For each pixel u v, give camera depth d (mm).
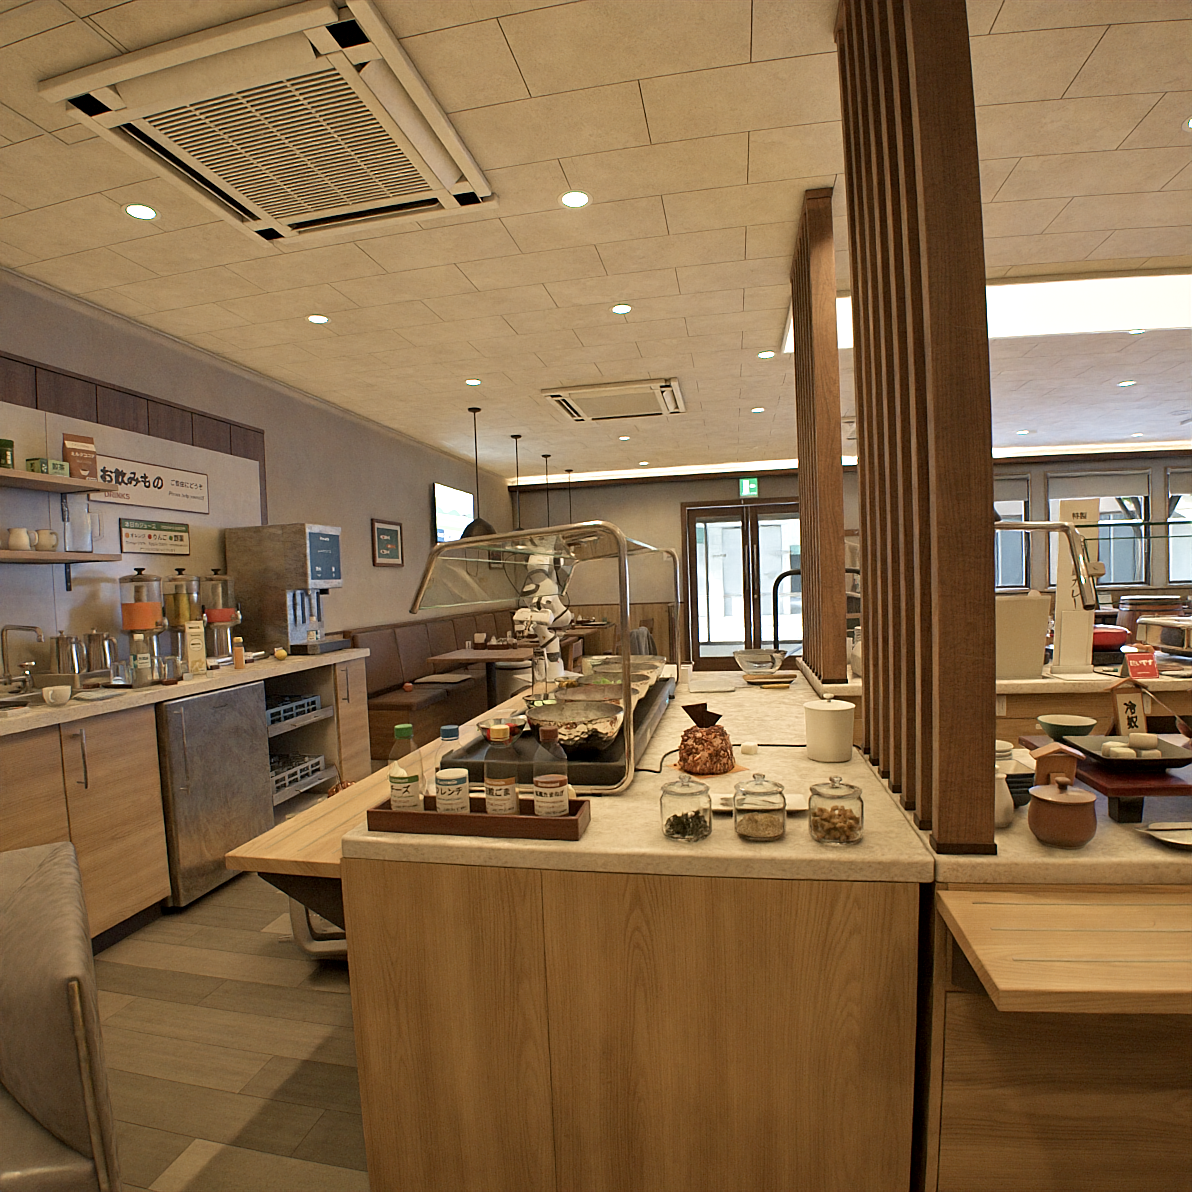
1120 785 1101
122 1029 1887
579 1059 1170
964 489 1023
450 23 1570
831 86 1830
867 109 1396
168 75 1632
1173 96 1815
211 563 3733
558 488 8877
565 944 1163
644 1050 1146
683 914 1121
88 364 2979
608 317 3529
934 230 1010
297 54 1583
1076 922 911
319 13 1471
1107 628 2614
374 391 4685
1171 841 993
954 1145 1054
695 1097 1133
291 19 1482
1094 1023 1004
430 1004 1219
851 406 5584
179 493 3500
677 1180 1148
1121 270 3004
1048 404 5601
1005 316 3538
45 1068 909
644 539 8767
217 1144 1472
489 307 3337
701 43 1666
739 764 1630
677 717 2215
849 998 1076
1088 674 2362
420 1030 1226
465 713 6011
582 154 2130
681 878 1118
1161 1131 990
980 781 1040
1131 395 5305
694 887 1115
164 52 1545
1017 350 4180
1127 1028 995
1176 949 822
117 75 1598
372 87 1706
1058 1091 1019
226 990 2098
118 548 3133
